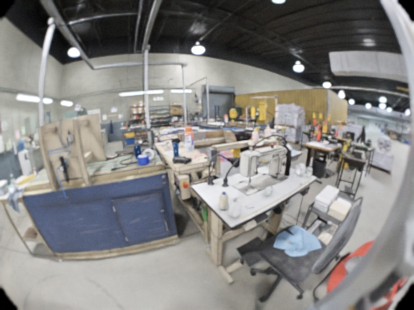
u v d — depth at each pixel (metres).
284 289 0.795
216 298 0.827
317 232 1.186
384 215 1.021
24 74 2.016
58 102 5.558
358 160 1.546
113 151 5.833
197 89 9.898
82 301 0.508
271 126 2.080
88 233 1.024
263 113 1.207
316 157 3.054
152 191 1.259
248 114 10.183
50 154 0.953
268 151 1.032
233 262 1.201
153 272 1.068
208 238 1.381
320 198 0.998
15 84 1.633
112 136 8.093
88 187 0.969
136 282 0.922
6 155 1.576
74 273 0.764
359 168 1.716
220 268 1.094
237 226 0.703
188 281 1.003
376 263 0.051
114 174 1.125
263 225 1.641
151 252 1.316
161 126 9.410
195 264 1.199
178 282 0.987
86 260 0.993
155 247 1.341
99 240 1.088
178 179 1.095
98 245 1.088
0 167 1.224
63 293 0.464
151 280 0.975
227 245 1.433
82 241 0.996
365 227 1.063
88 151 1.167
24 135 2.667
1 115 1.200
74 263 0.884
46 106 4.278
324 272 0.803
